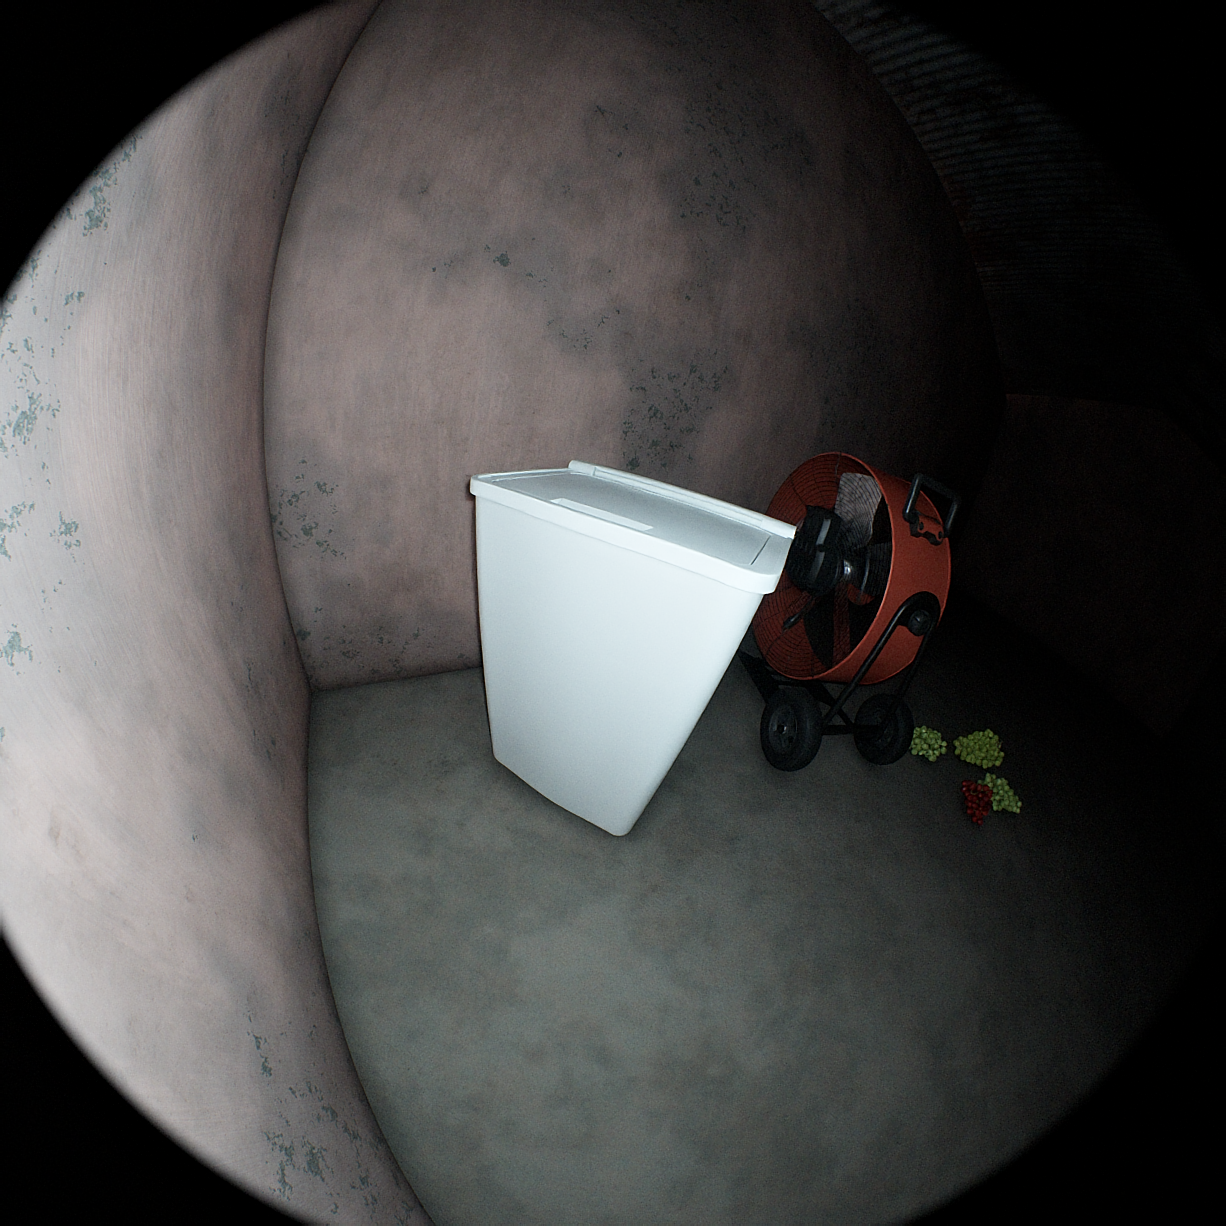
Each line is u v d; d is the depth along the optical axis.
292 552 0.597
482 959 0.398
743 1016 0.356
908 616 0.668
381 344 0.495
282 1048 0.121
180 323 0.148
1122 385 1.198
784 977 0.412
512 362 0.636
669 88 0.317
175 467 0.210
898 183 0.645
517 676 0.560
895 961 0.408
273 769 0.416
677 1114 0.219
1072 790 0.793
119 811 0.099
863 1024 0.312
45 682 0.060
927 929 0.455
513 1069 0.262
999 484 3.220
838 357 1.048
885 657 0.759
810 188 0.600
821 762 0.889
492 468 0.742
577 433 0.793
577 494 0.472
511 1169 0.126
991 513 3.401
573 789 0.617
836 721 1.056
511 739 0.656
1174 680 1.236
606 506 0.441
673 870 0.592
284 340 0.395
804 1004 0.365
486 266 0.498
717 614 0.359
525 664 0.535
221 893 0.180
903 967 0.393
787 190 0.590
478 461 0.718
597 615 0.426
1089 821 0.630
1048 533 2.748
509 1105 0.213
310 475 0.550
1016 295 1.262
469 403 0.643
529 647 0.513
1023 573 3.128
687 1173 0.132
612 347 0.712
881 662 0.774
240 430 0.360
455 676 0.934
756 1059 0.290
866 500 0.874
